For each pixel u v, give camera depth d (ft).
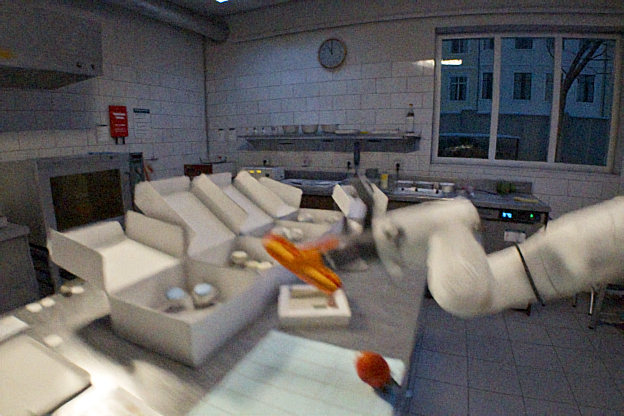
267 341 2.362
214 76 12.831
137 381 1.902
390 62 10.024
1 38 4.700
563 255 1.145
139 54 10.030
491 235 7.959
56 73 7.476
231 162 12.425
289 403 1.765
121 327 2.325
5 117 6.685
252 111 12.446
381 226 1.469
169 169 11.877
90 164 6.575
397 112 10.291
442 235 1.314
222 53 12.456
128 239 3.304
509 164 9.752
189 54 12.079
